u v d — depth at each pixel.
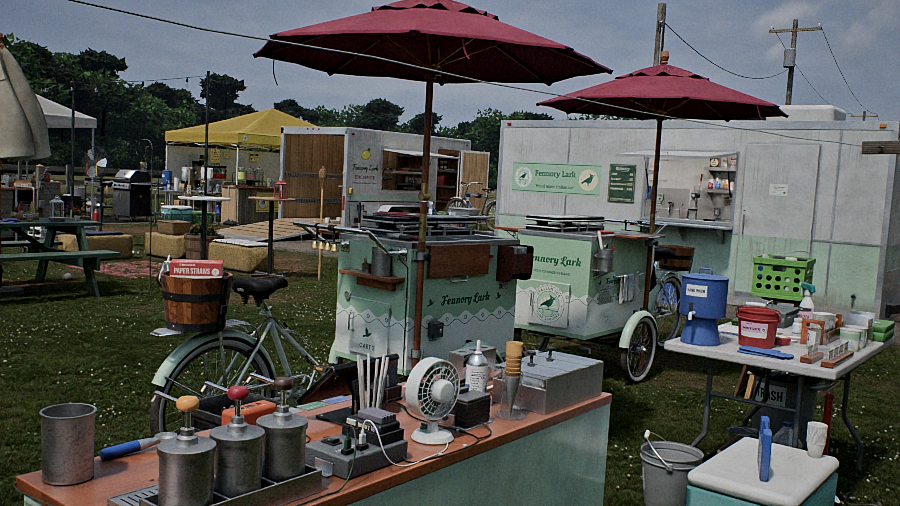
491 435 2.262
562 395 2.561
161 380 3.603
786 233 10.140
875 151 4.050
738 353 3.687
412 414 2.420
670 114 7.044
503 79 5.063
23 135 8.215
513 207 12.666
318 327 7.586
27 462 3.929
